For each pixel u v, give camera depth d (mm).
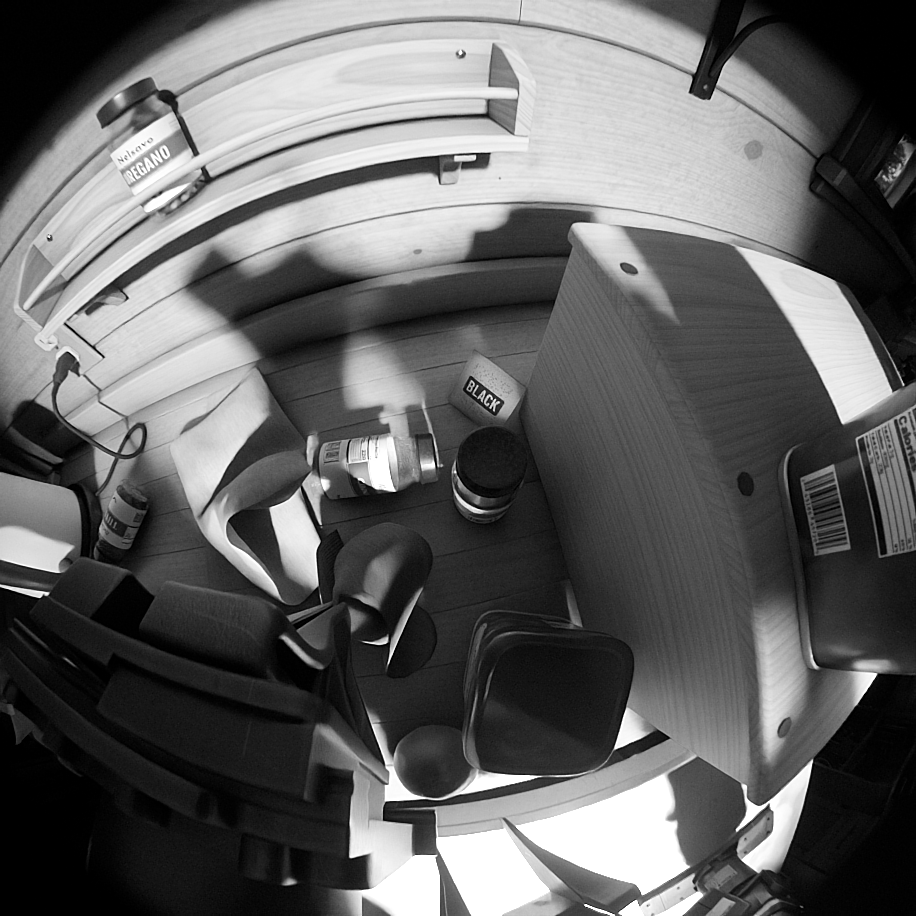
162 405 297
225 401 275
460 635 236
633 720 209
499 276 292
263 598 239
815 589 59
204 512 249
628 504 143
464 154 138
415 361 310
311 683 56
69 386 208
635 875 127
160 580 235
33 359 138
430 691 221
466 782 160
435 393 299
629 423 129
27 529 129
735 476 78
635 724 208
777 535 73
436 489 272
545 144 173
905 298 231
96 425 272
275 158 123
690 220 244
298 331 294
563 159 187
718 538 86
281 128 89
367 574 159
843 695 50
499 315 330
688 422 88
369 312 301
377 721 211
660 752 211
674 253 111
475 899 128
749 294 107
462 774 160
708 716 87
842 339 109
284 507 247
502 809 194
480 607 243
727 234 257
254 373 283
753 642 66
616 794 173
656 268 106
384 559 179
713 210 225
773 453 81
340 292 271
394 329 323
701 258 112
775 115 83
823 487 58
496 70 99
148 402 291
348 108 91
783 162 132
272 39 51
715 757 77
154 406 297
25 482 142
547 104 137
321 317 287
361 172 175
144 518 254
